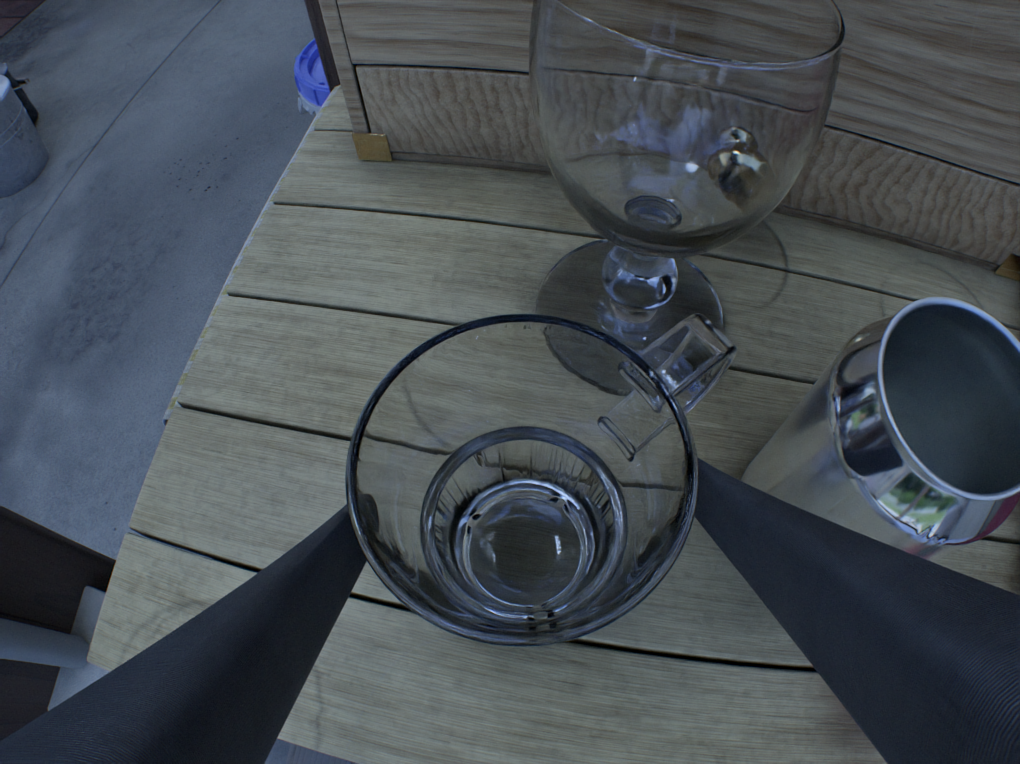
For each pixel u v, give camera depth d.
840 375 0.144
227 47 1.696
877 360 0.134
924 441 0.187
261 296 0.287
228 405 0.260
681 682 0.203
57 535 0.287
